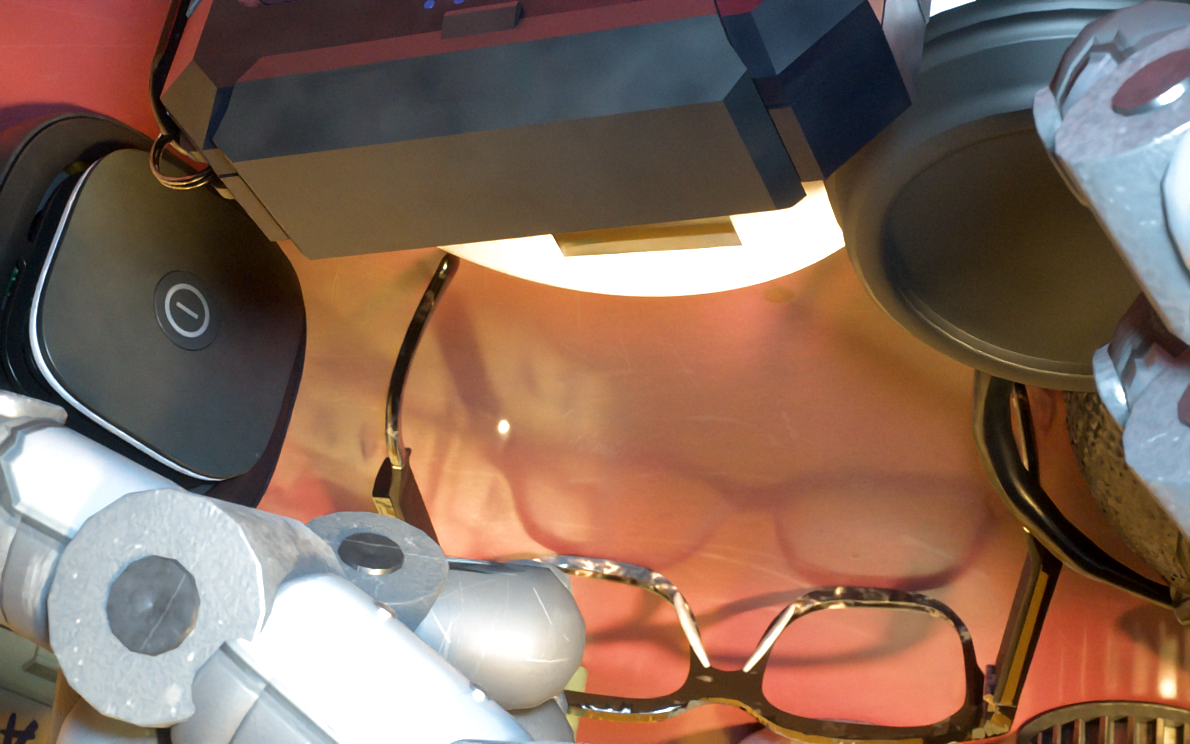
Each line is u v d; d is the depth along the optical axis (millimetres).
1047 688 610
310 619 168
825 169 207
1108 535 534
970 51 253
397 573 213
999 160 259
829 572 573
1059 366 288
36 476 175
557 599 218
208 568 168
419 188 215
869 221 270
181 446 426
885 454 519
